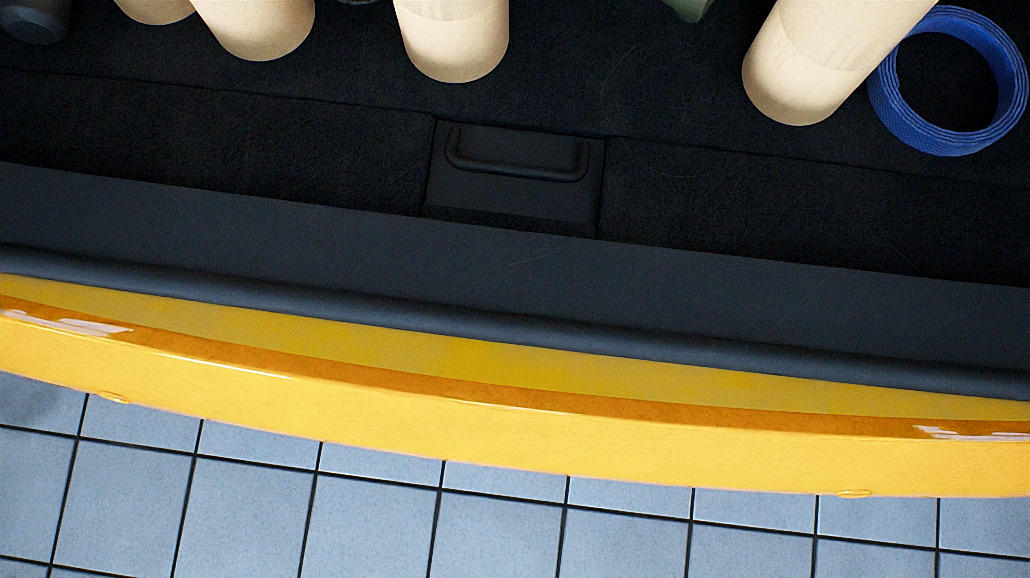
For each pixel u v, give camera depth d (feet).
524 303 1.481
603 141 1.731
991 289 1.484
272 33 1.638
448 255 1.500
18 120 1.702
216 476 3.818
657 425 1.410
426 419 1.476
